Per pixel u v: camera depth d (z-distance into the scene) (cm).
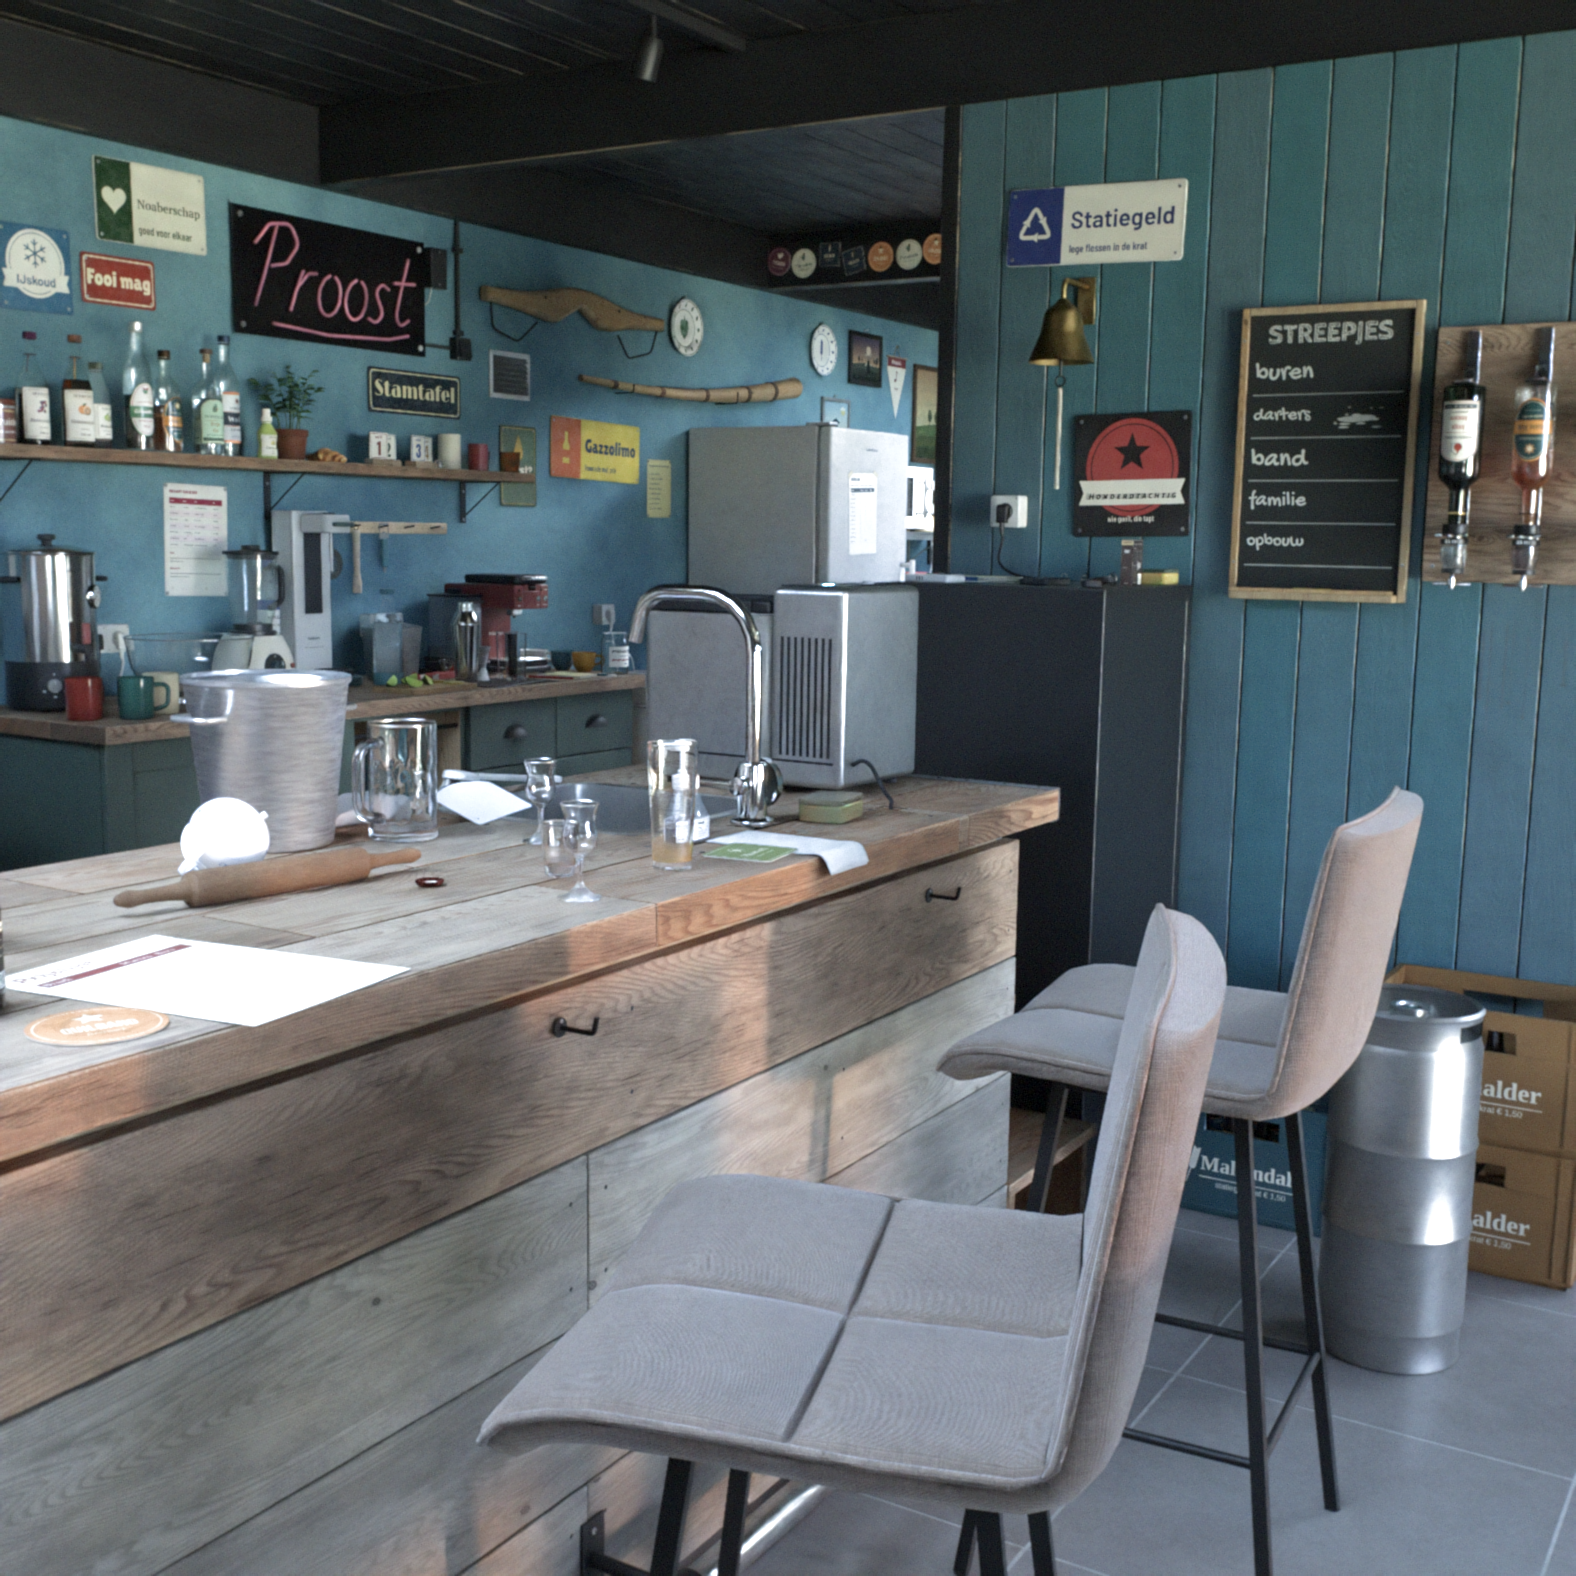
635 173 580.3
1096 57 377.4
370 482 531.7
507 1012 178.5
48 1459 136.3
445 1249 173.6
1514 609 346.0
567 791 274.4
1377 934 209.8
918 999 258.7
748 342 697.2
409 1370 170.7
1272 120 360.2
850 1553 236.6
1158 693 363.7
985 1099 281.2
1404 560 353.8
